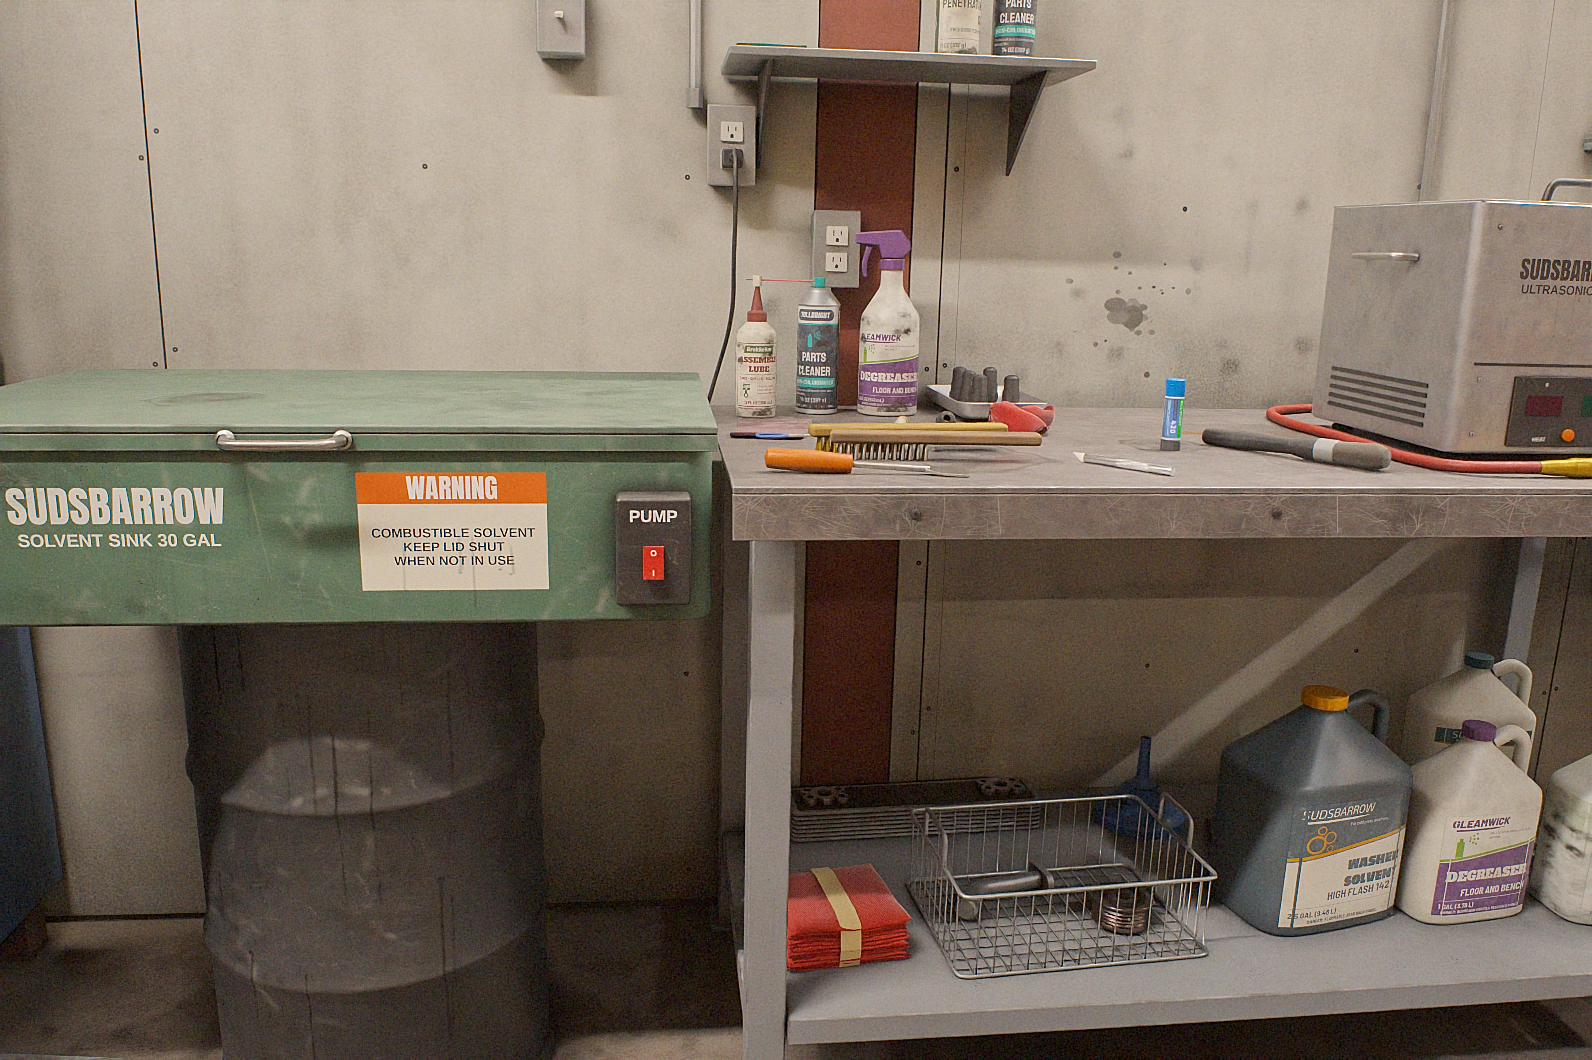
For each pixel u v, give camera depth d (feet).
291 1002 5.003
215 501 4.265
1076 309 6.684
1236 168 6.596
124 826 6.786
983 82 6.256
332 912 4.893
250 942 5.007
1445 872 5.721
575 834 7.081
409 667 4.766
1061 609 7.084
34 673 6.431
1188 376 6.840
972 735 7.210
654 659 6.888
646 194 6.301
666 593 4.381
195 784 4.990
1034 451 5.262
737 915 6.033
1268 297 6.783
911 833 6.590
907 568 6.923
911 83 6.311
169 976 6.400
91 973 6.400
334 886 4.866
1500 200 4.944
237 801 4.824
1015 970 5.351
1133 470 4.855
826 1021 5.032
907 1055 5.928
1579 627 7.486
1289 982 5.324
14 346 6.138
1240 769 5.775
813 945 5.327
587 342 6.443
